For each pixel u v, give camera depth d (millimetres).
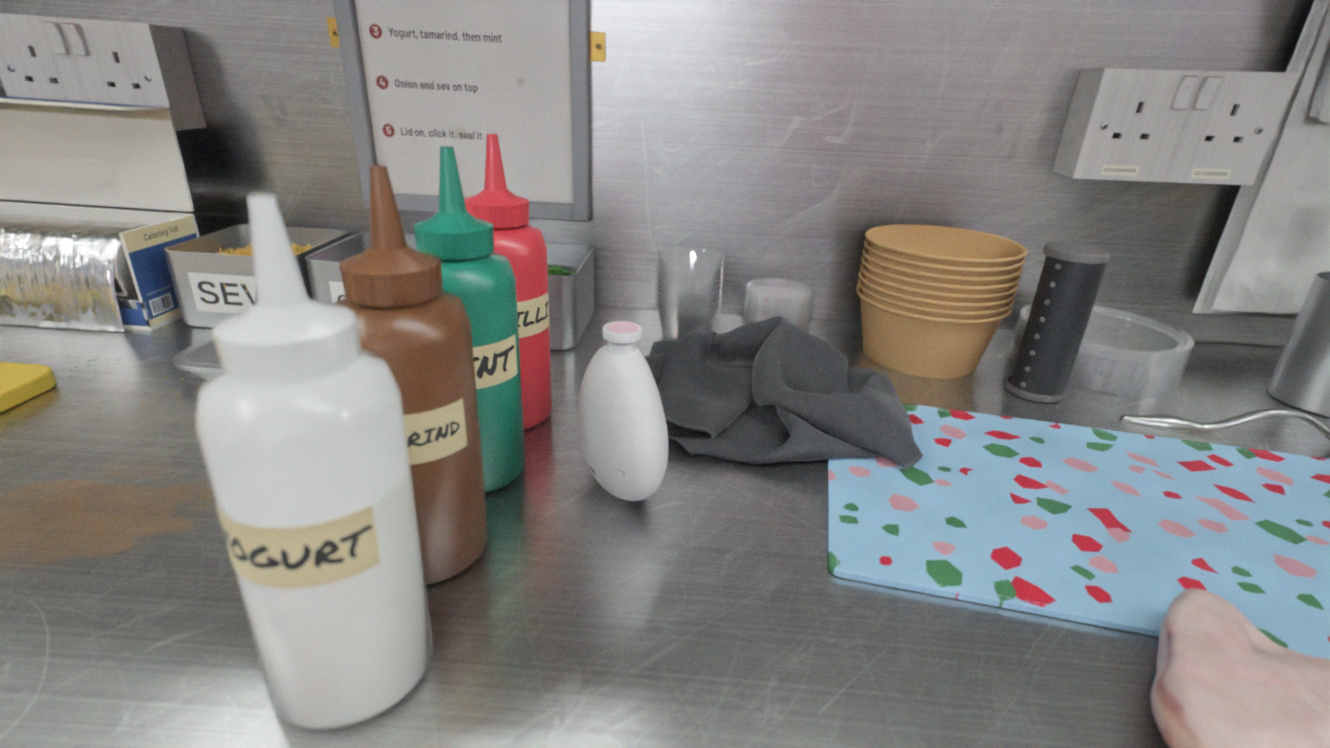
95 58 604
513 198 415
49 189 635
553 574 334
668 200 660
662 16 596
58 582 318
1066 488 418
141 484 389
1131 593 334
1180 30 576
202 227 704
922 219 652
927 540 364
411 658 262
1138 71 554
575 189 648
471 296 341
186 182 625
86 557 334
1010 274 536
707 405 477
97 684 269
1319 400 535
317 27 619
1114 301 672
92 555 335
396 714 260
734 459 433
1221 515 399
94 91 615
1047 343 520
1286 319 669
